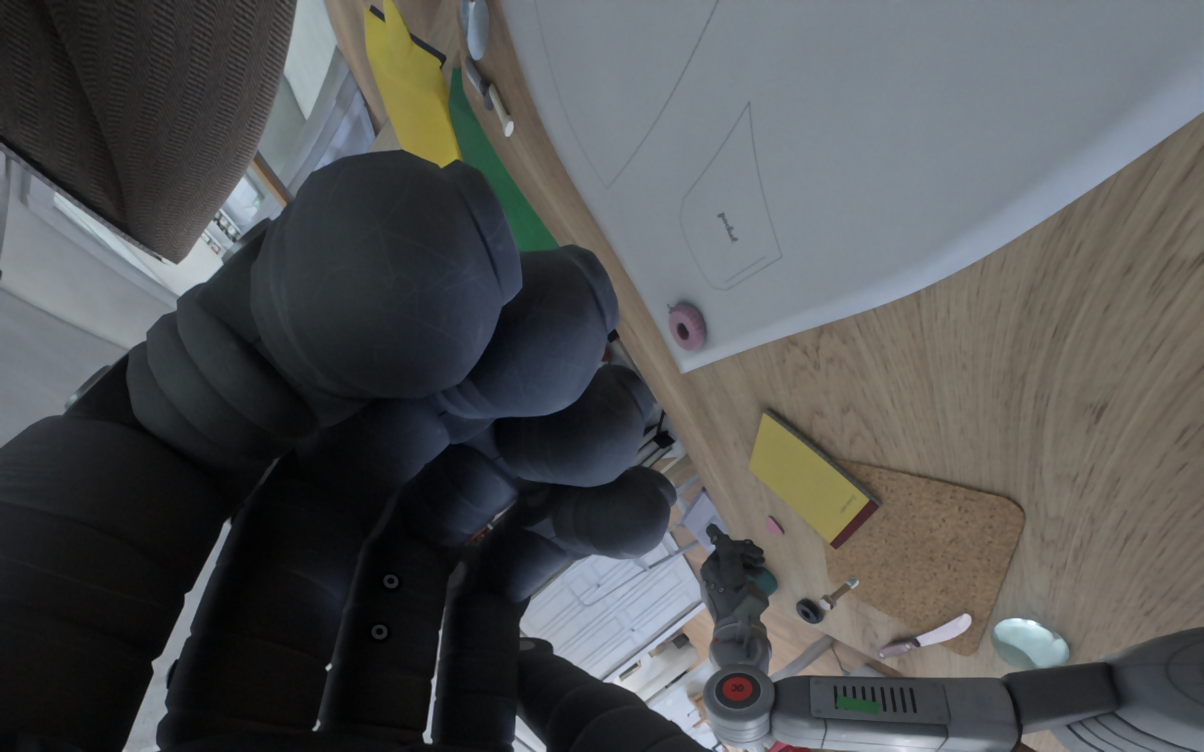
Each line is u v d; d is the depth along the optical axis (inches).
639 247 14.37
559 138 12.45
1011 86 5.80
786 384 14.26
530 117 12.73
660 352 19.91
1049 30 5.55
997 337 7.18
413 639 2.20
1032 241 6.23
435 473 2.09
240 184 119.00
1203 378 6.03
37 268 58.30
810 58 6.93
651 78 9.00
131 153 11.31
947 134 6.27
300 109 107.10
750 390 16.42
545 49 10.72
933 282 7.40
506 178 20.26
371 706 1.97
